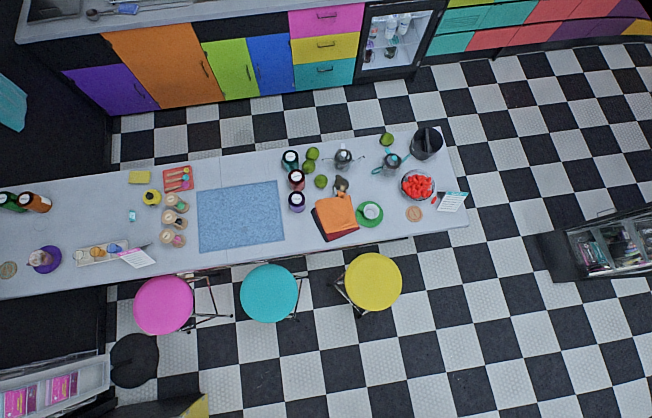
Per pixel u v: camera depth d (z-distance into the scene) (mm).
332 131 2646
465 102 2739
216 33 1981
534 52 2902
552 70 2845
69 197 1496
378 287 1637
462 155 2591
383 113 2700
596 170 2561
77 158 2172
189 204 1489
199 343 2167
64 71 2073
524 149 2612
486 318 2225
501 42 2615
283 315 1603
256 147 2599
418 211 1481
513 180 2530
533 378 2116
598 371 2129
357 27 2110
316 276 2303
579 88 2791
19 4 1824
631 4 2356
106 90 2298
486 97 2756
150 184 1517
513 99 2752
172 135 2628
